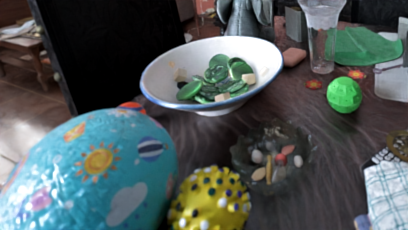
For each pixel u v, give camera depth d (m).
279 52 0.642
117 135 0.287
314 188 0.394
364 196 0.379
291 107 0.584
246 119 0.549
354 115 0.551
